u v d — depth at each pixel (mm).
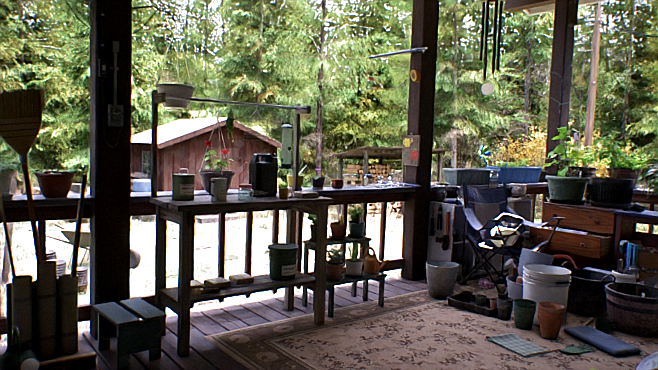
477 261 4816
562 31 5696
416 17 4362
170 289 2964
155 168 2929
